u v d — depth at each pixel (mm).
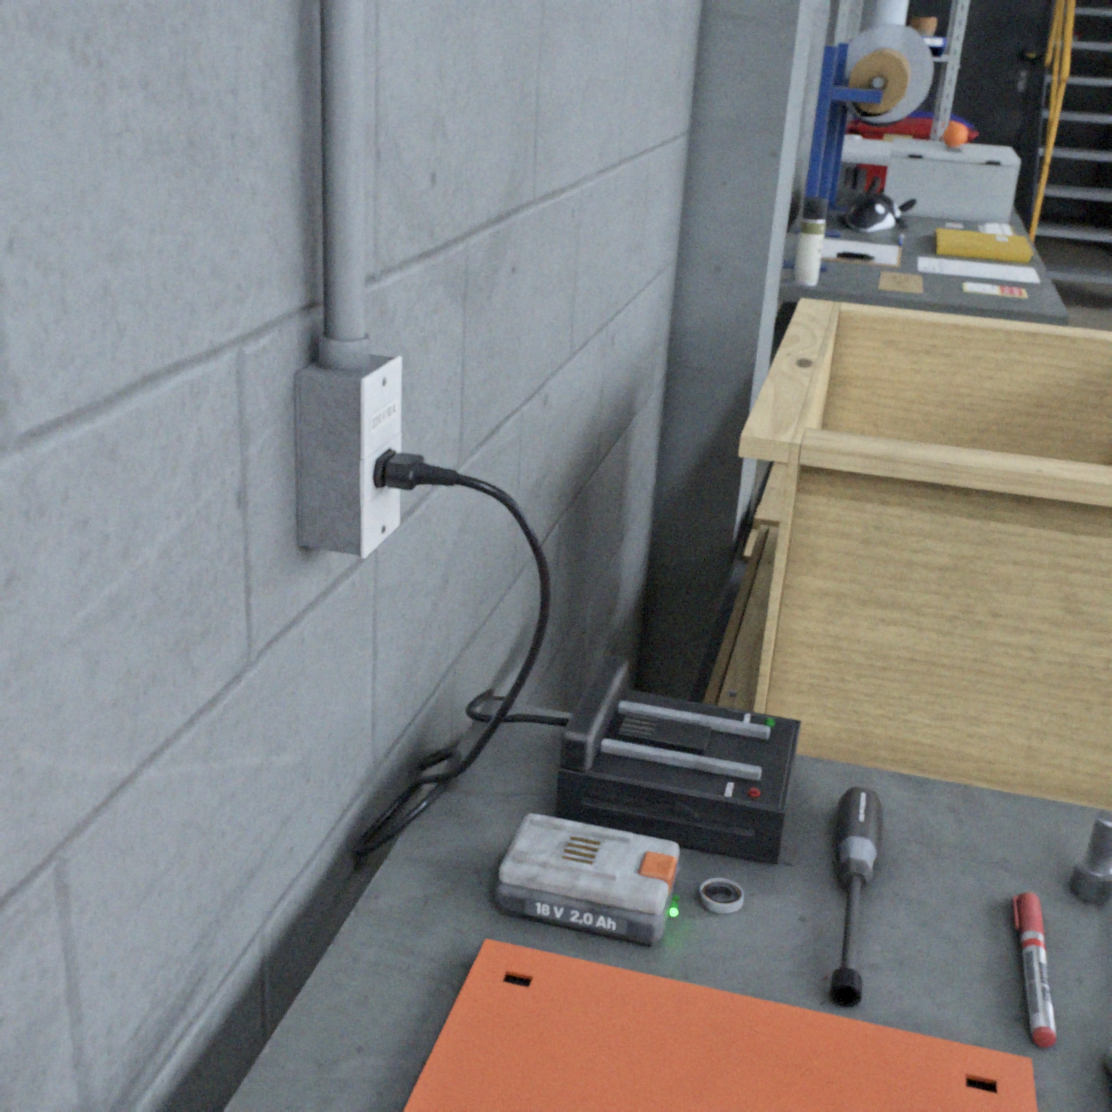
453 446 1121
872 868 969
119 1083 709
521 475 1369
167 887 728
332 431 793
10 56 496
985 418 1921
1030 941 879
